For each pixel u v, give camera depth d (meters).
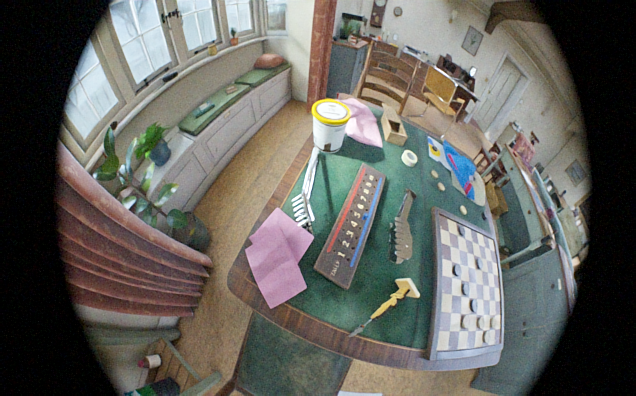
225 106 1.033
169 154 0.738
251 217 1.073
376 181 0.395
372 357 0.203
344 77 1.841
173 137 0.859
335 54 1.650
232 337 0.646
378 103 1.038
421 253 0.316
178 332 0.544
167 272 0.477
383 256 0.309
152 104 0.653
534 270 0.364
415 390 0.508
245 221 1.050
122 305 0.198
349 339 0.221
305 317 0.238
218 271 0.839
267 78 1.385
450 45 1.901
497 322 0.189
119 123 0.426
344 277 0.267
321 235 0.324
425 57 2.390
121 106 0.416
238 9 0.982
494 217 1.072
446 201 0.409
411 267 0.298
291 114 1.816
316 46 1.222
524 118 1.584
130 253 0.291
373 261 0.302
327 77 1.742
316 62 1.353
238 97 1.133
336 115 0.380
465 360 0.167
